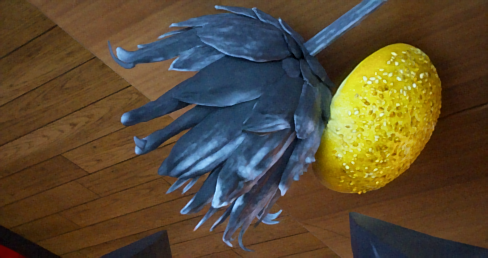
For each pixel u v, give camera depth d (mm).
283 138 243
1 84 1606
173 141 1706
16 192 2059
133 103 1595
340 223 433
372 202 406
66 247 2353
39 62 1516
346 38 294
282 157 252
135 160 1808
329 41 262
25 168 1932
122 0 295
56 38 1440
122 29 310
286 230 2021
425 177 376
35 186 2010
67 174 1923
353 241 156
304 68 250
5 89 1621
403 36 289
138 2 294
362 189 282
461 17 276
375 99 254
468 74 303
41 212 2150
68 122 1701
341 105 258
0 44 1484
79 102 1623
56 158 1857
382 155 262
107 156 1811
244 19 248
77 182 1954
